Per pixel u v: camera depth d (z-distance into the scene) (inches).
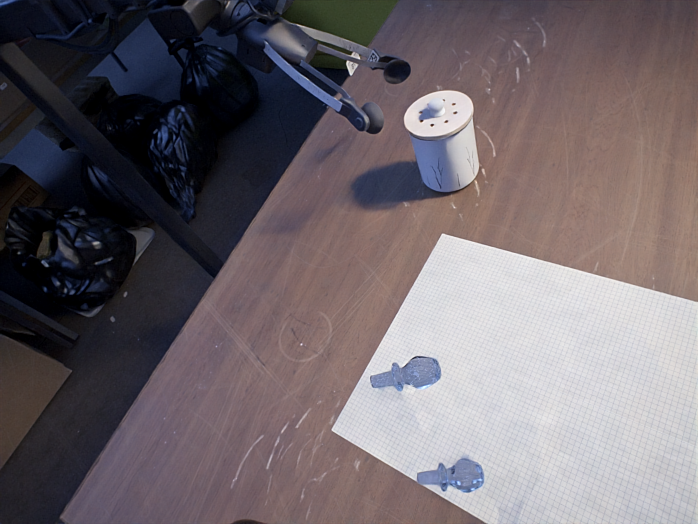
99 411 61.77
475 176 26.01
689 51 26.62
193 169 78.51
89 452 58.49
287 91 93.16
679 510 15.14
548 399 18.42
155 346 65.21
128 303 72.22
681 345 17.96
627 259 20.70
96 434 59.75
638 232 21.26
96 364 66.93
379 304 23.59
